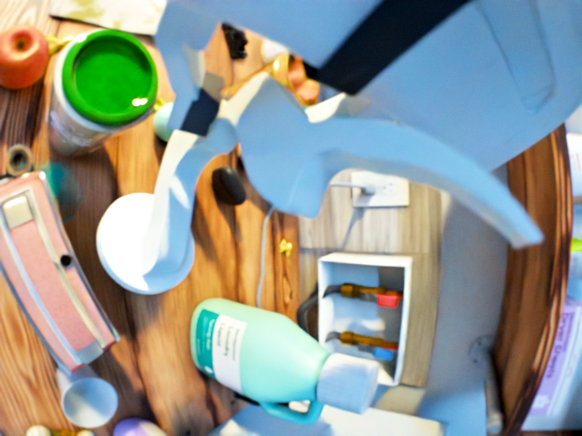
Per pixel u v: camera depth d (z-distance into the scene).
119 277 0.100
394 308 0.476
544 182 0.199
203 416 0.341
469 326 0.405
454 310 0.423
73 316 0.121
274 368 0.263
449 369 0.422
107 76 0.135
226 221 0.412
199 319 0.334
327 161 0.062
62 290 0.116
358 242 0.522
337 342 0.548
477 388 0.383
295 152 0.062
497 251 0.379
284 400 0.262
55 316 0.110
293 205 0.062
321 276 0.497
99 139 0.156
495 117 0.067
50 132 0.162
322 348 0.279
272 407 0.291
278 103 0.069
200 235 0.367
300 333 0.294
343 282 0.537
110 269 0.099
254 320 0.300
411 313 0.462
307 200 0.065
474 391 0.386
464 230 0.414
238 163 0.434
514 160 0.308
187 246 0.137
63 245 0.129
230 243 0.419
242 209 0.443
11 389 0.126
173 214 0.104
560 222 0.168
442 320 0.436
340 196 0.540
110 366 0.234
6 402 0.116
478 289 0.398
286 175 0.063
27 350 0.154
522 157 0.268
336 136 0.056
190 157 0.103
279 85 0.075
